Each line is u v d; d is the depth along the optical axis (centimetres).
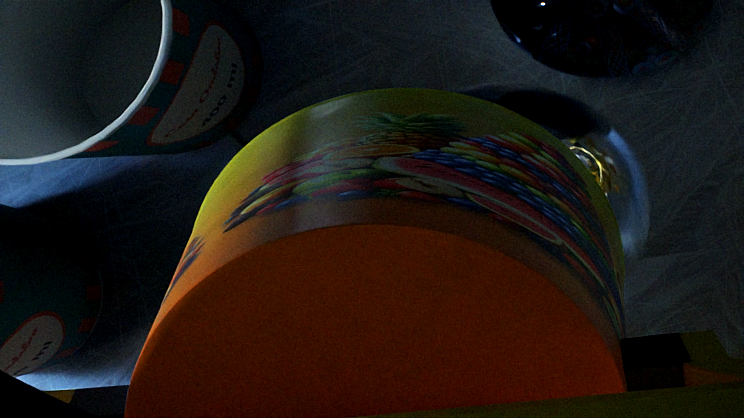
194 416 27.0
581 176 37.3
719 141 66.3
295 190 29.9
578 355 26.6
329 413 26.9
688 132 66.6
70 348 70.4
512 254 26.6
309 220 27.2
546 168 34.8
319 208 27.9
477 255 26.4
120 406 28.5
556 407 24.1
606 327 27.7
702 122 66.5
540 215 30.3
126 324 71.2
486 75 68.4
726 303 66.0
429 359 26.7
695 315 66.2
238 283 26.6
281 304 26.7
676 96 66.8
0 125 64.5
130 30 71.2
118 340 71.3
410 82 69.1
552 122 64.6
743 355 65.8
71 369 71.7
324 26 70.0
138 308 71.2
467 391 26.8
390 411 26.9
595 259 31.2
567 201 33.3
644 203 65.8
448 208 28.0
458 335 26.6
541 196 31.9
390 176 29.8
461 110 36.8
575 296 27.0
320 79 69.9
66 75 70.6
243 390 26.9
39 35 68.7
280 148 35.0
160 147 65.9
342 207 27.7
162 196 71.1
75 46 70.9
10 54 67.3
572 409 24.0
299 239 26.5
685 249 66.4
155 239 71.1
